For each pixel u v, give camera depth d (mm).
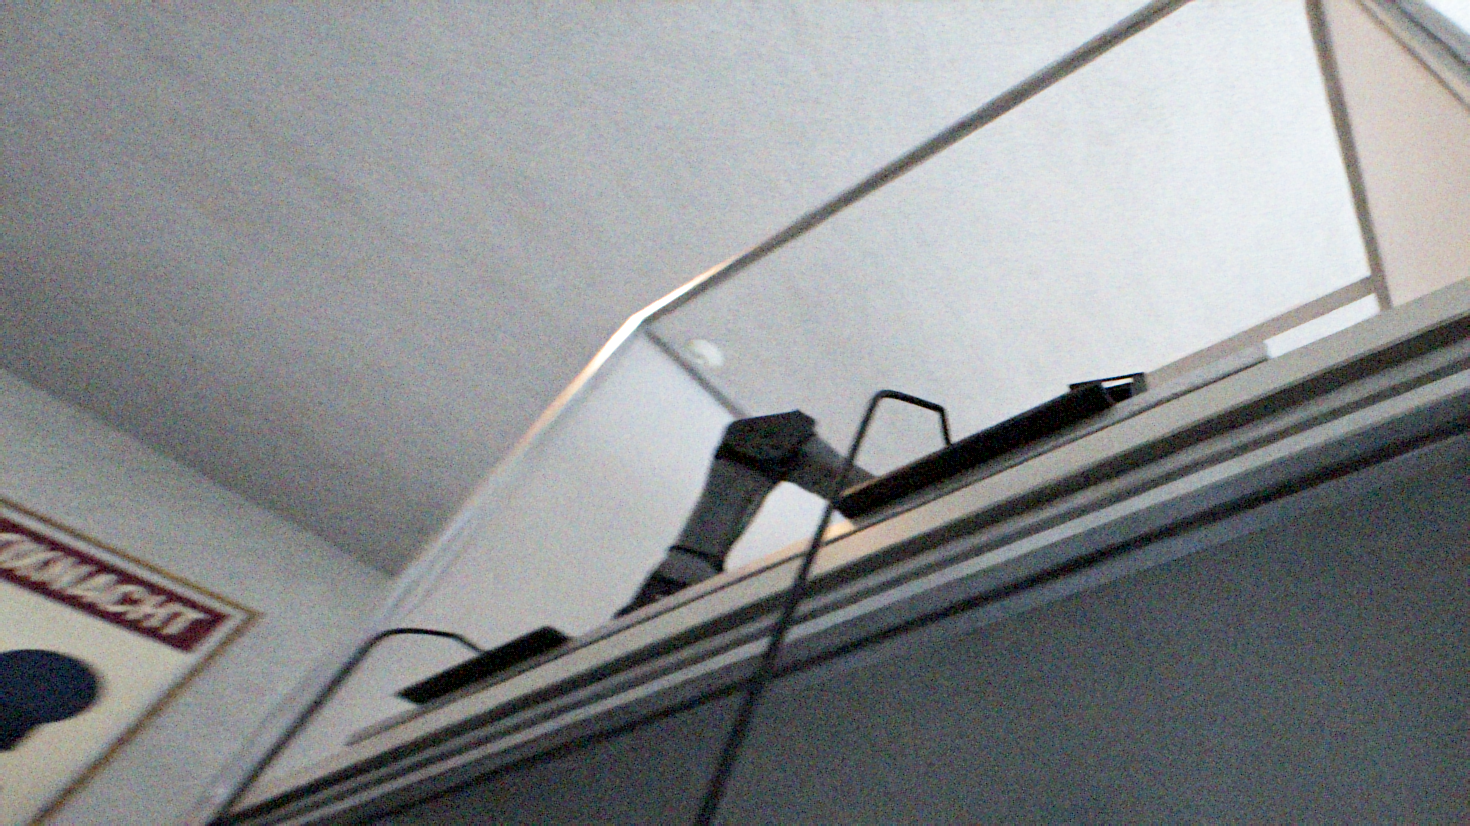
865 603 380
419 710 583
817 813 627
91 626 1918
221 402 2006
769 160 1595
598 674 464
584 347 1915
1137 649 461
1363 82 834
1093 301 1861
